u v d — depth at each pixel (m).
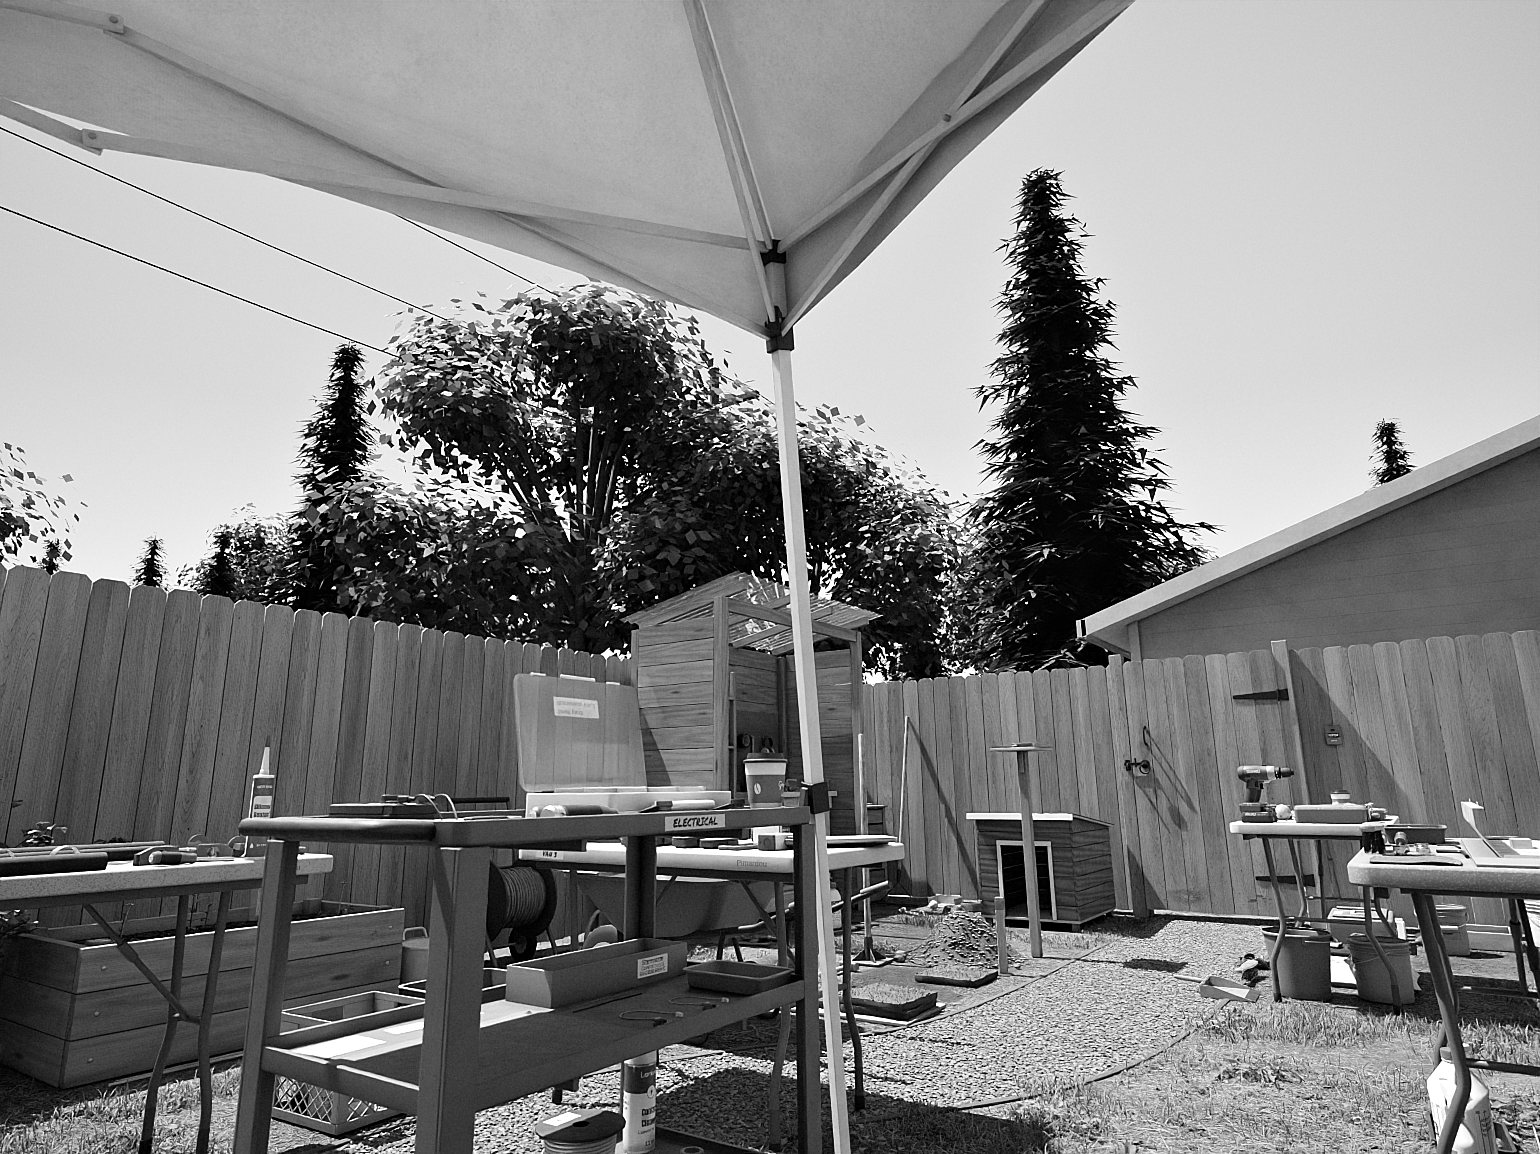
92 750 3.765
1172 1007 3.900
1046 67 1.320
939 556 12.054
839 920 6.096
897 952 4.972
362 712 4.757
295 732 4.457
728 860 2.493
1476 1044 3.195
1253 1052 3.225
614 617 13.807
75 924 3.636
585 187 1.814
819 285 1.825
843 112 1.681
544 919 4.893
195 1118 2.681
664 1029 1.439
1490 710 5.682
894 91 1.608
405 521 13.708
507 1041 1.433
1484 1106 2.093
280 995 1.418
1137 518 25.935
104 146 1.344
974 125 1.452
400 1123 2.603
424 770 5.003
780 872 2.398
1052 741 7.157
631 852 2.078
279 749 4.385
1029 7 1.314
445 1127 1.111
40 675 3.658
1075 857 5.975
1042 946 5.389
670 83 1.700
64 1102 2.820
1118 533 25.040
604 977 1.764
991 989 4.263
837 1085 1.932
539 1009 1.649
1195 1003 3.948
